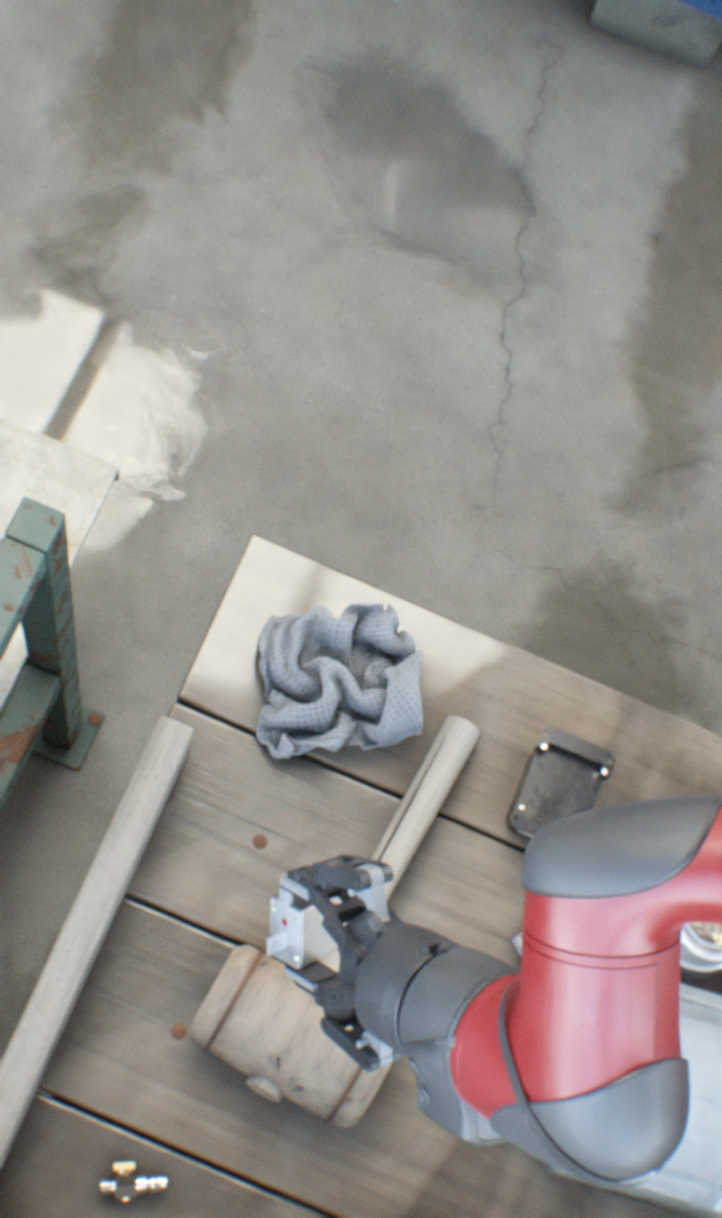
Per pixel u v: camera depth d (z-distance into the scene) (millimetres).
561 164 2632
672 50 2689
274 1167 1445
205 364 2464
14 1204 1411
